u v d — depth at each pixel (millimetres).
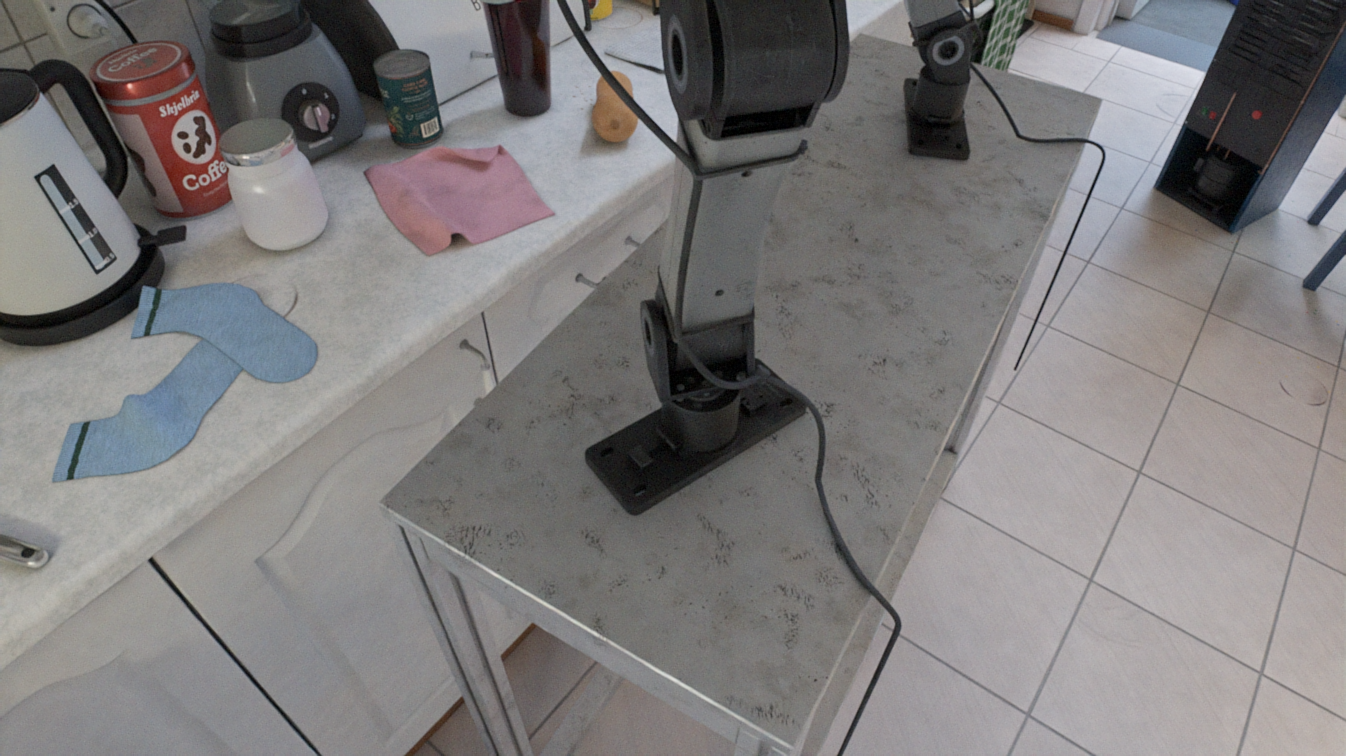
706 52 378
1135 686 1476
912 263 881
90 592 628
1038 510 1744
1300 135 2239
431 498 668
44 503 663
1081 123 1092
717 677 568
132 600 701
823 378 764
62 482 678
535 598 609
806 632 591
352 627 984
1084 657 1516
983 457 1842
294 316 822
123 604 695
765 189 491
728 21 378
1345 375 2027
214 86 958
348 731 1078
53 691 676
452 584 757
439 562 680
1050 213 947
